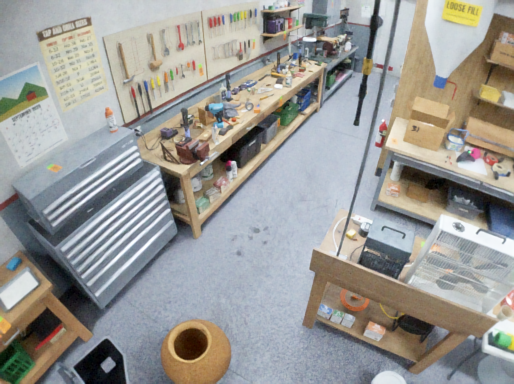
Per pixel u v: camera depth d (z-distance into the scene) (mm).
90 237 1896
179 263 2770
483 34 1866
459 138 2683
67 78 1804
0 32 1288
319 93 4973
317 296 1933
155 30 2296
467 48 1980
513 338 1298
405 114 3135
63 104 1852
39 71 1603
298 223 3176
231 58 3410
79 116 2007
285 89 3725
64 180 1725
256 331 2272
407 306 1514
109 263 2155
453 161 2536
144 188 2287
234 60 3479
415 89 2909
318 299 1949
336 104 5531
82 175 1842
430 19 2031
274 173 3841
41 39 1528
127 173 2214
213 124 2985
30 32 1447
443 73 2277
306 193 3546
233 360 2088
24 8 1350
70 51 1742
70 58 1764
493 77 2397
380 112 5329
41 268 2076
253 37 3646
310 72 4291
